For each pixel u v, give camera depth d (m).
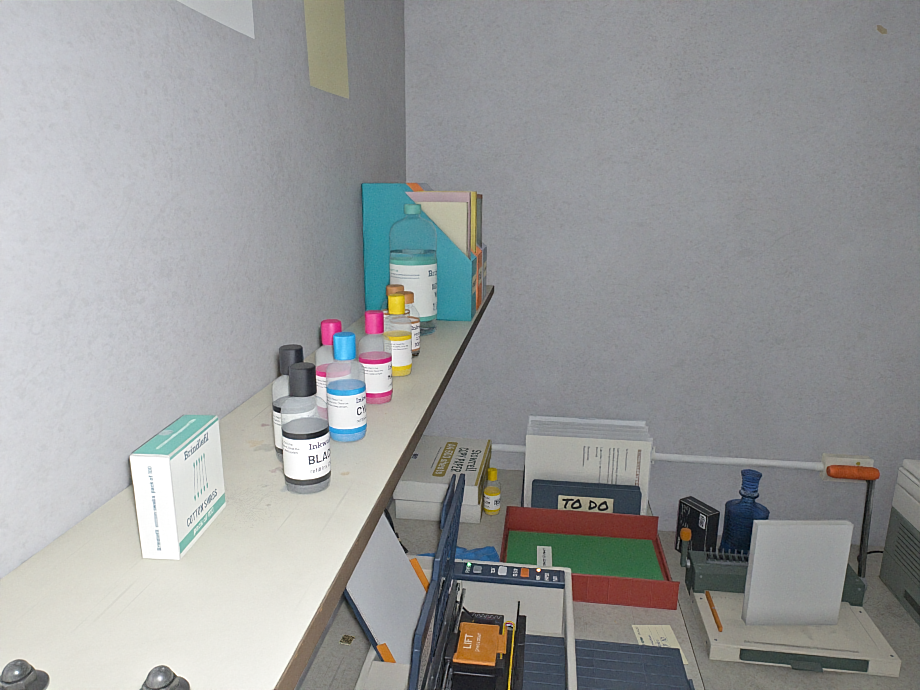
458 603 1.191
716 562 1.561
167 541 0.494
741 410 1.792
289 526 0.546
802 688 1.314
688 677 1.123
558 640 1.147
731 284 1.716
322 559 0.500
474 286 1.367
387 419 0.790
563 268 1.764
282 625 0.426
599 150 1.680
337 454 0.689
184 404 0.713
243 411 0.814
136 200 0.617
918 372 1.707
